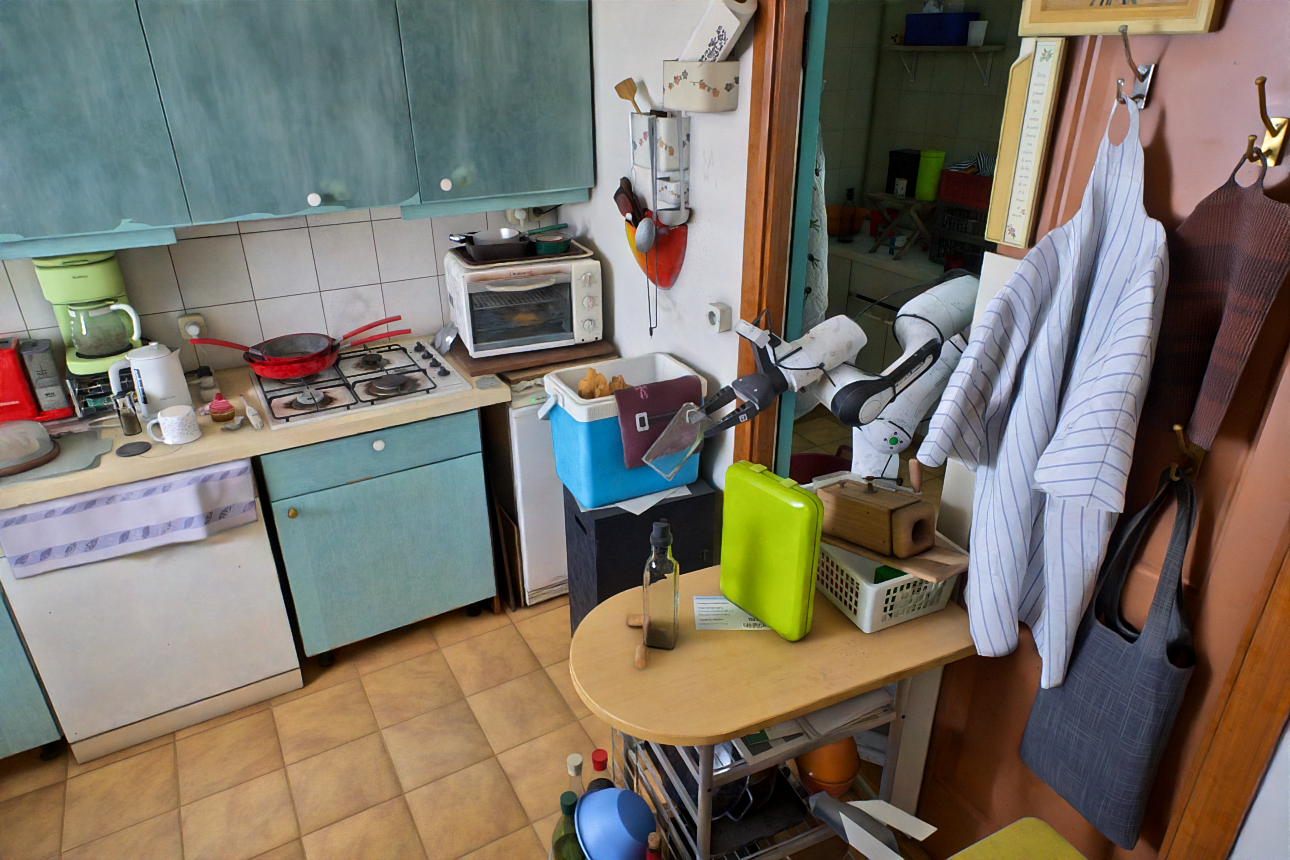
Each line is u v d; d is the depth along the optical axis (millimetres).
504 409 2655
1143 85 1216
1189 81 1174
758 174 1959
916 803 2032
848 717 1555
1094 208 1268
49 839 2122
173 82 2047
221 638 2387
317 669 2669
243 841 2107
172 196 2135
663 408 2236
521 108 2492
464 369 2674
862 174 4678
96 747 2332
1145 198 1259
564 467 2390
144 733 2386
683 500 2376
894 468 1997
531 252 2737
